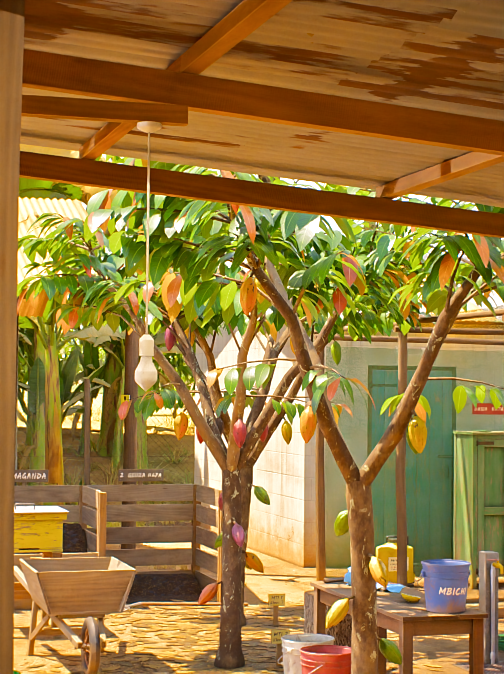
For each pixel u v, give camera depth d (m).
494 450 13.851
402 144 4.930
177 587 13.145
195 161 5.522
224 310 7.392
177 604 12.204
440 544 15.674
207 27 3.713
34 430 20.358
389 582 9.237
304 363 7.219
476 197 5.844
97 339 22.730
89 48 4.002
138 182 5.394
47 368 19.267
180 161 5.574
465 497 13.885
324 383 6.862
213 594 9.651
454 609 7.960
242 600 11.385
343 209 5.622
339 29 3.648
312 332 11.189
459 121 4.155
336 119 4.048
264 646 10.479
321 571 13.769
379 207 5.665
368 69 4.000
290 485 15.687
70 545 12.809
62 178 5.313
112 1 3.512
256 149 5.189
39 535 10.872
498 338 15.956
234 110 3.964
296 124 4.038
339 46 3.808
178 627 11.242
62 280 9.364
